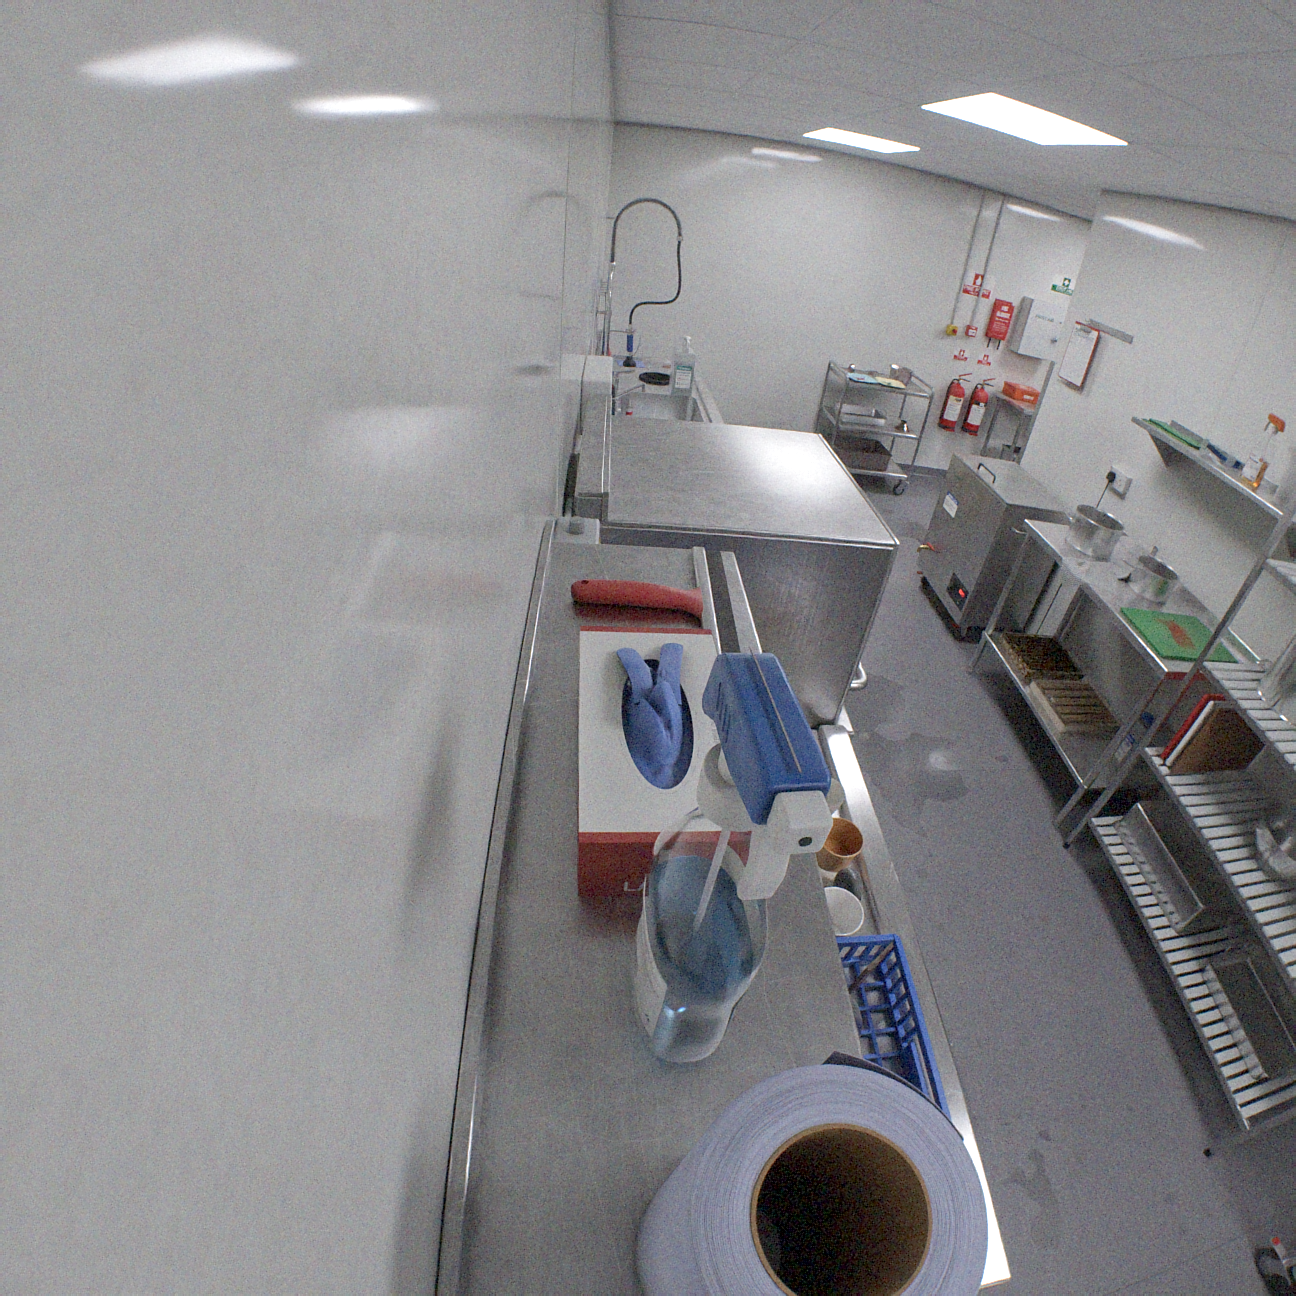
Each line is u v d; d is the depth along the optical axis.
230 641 0.107
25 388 0.054
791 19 1.245
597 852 0.412
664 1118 0.330
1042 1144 1.485
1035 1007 1.841
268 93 0.088
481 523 0.364
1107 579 2.366
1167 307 2.287
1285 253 1.637
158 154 0.066
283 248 0.108
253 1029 0.109
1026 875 2.272
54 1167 0.052
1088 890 2.216
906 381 4.727
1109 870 2.293
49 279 0.054
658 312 4.656
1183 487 2.305
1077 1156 1.444
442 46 0.176
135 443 0.075
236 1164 0.094
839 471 1.529
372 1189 0.167
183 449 0.087
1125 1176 1.377
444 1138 0.275
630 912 0.438
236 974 0.105
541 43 0.382
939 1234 0.152
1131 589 2.329
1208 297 2.048
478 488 0.347
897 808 2.516
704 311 4.658
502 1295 0.247
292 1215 0.113
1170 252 2.212
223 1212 0.087
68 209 0.054
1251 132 0.993
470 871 0.368
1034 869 2.295
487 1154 0.304
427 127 0.179
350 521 0.164
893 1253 0.165
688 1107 0.335
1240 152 1.163
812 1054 0.364
